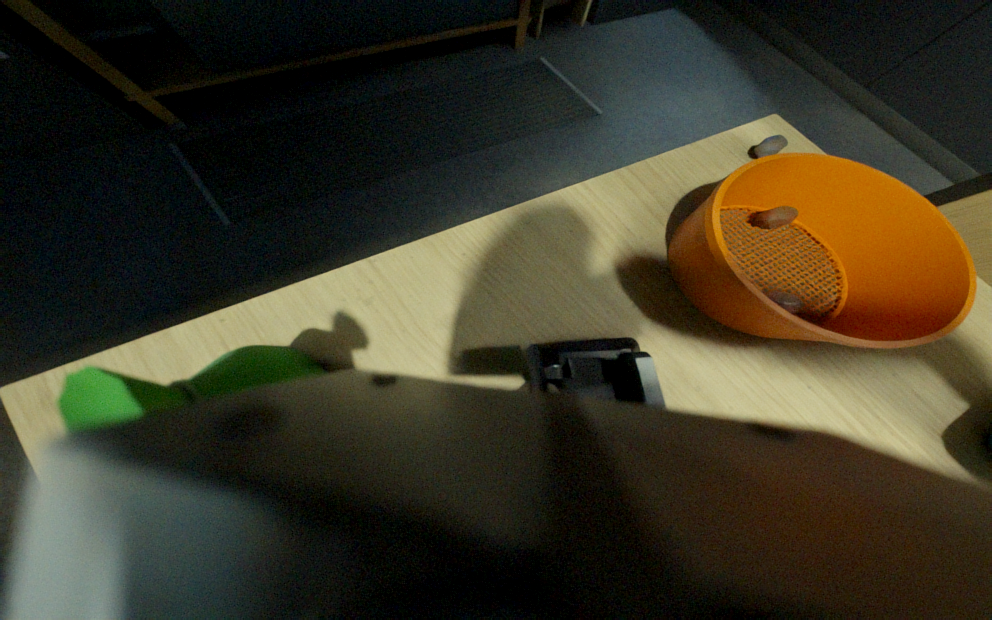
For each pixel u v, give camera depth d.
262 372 0.109
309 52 0.986
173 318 0.817
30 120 0.829
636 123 1.238
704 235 0.154
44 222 0.857
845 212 0.192
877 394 0.181
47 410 0.134
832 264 0.204
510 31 1.326
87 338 0.780
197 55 0.951
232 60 0.918
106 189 0.907
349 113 1.087
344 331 0.158
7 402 0.133
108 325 0.795
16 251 0.826
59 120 0.855
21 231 0.843
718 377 0.174
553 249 0.187
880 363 0.188
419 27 1.059
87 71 0.884
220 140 0.995
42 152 0.906
